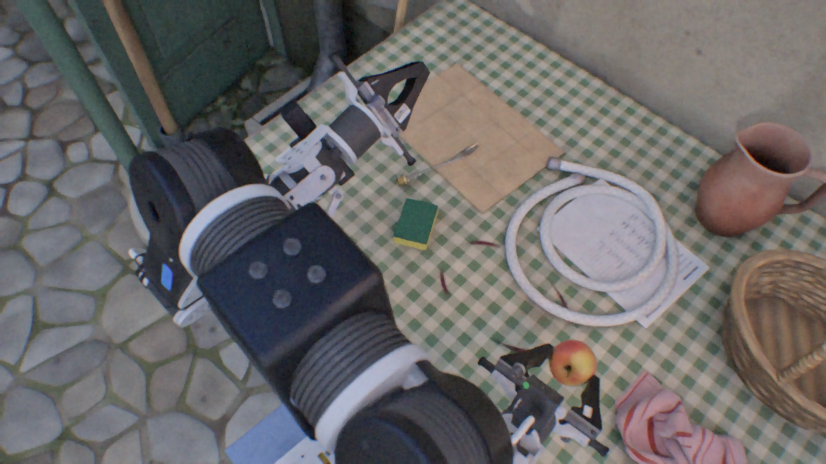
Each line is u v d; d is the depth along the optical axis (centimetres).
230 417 161.1
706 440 82.4
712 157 111.5
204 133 53.7
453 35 127.0
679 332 94.0
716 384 89.9
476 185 107.1
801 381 89.0
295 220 45.9
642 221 104.2
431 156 110.2
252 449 111.0
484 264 99.6
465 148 111.3
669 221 104.3
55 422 159.3
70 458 154.8
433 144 111.6
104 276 181.2
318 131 73.7
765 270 90.8
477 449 41.0
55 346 169.9
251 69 224.6
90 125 210.6
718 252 101.3
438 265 99.4
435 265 99.4
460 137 112.6
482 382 89.6
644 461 80.8
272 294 42.8
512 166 109.3
